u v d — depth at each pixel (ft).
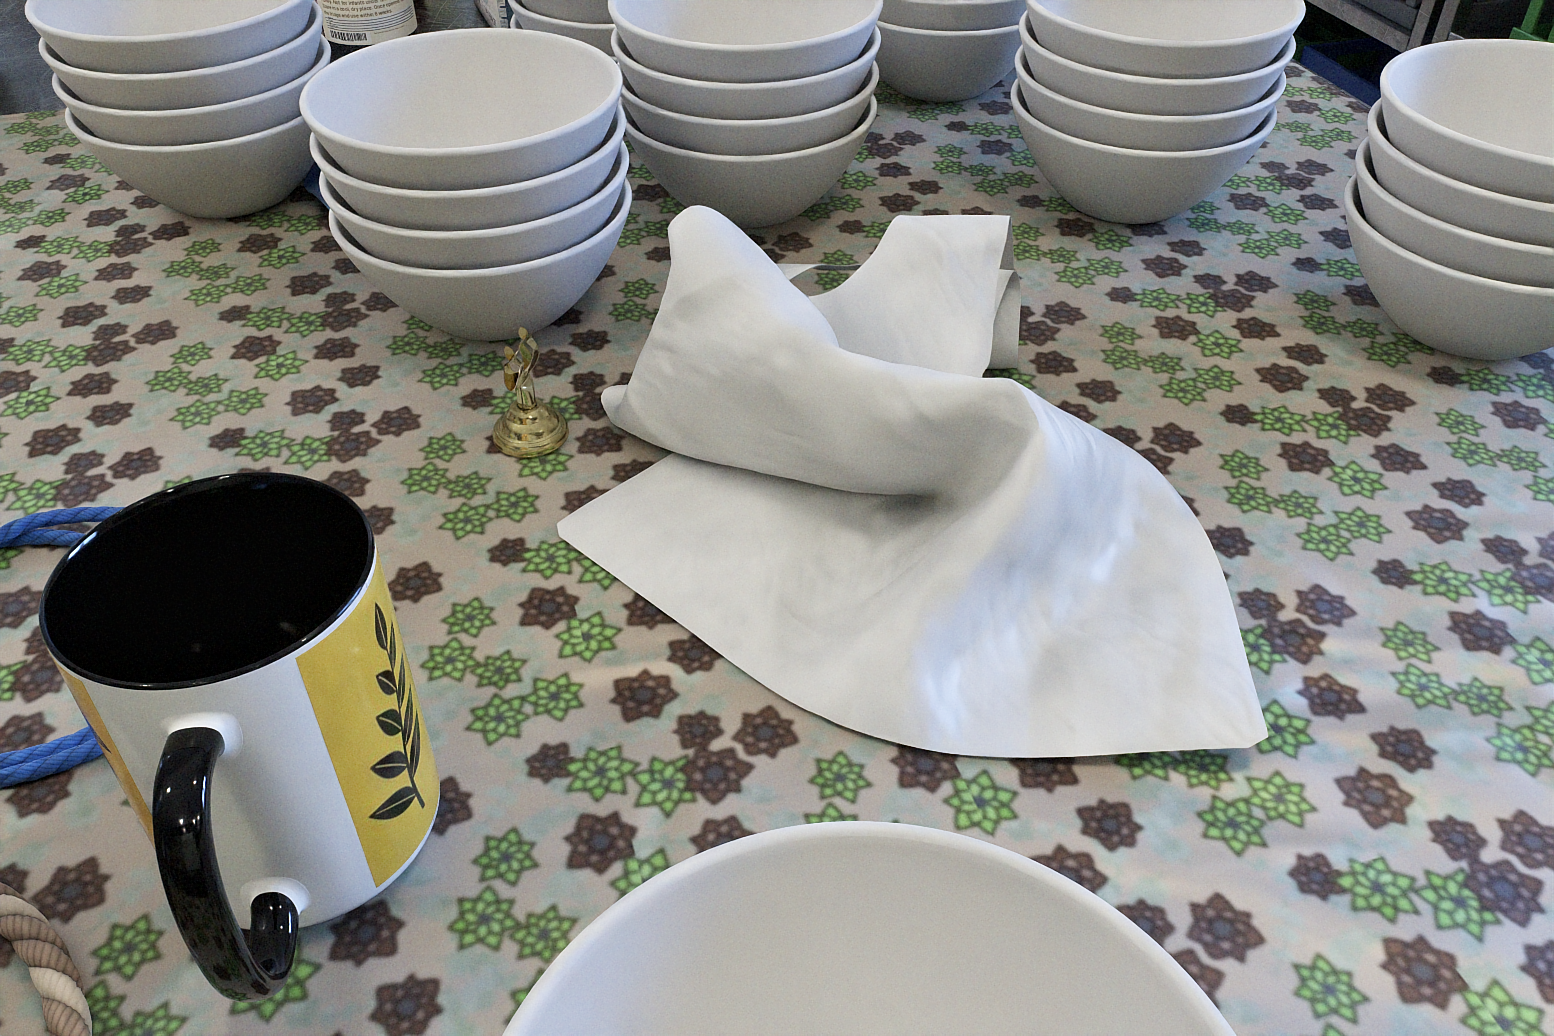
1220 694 1.462
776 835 0.907
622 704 1.527
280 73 2.287
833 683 1.519
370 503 1.816
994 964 0.911
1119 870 1.349
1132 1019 0.851
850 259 2.355
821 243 2.402
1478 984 1.250
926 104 2.903
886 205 2.521
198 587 1.282
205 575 1.279
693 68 2.141
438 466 1.882
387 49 2.104
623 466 1.881
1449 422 1.961
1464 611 1.646
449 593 1.674
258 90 2.273
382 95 2.102
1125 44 2.124
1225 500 1.818
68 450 1.913
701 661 1.580
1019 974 0.903
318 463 1.888
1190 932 1.293
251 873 1.193
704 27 2.460
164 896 1.327
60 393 2.027
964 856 0.904
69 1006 1.199
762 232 2.436
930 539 1.671
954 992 0.922
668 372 1.761
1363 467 1.876
